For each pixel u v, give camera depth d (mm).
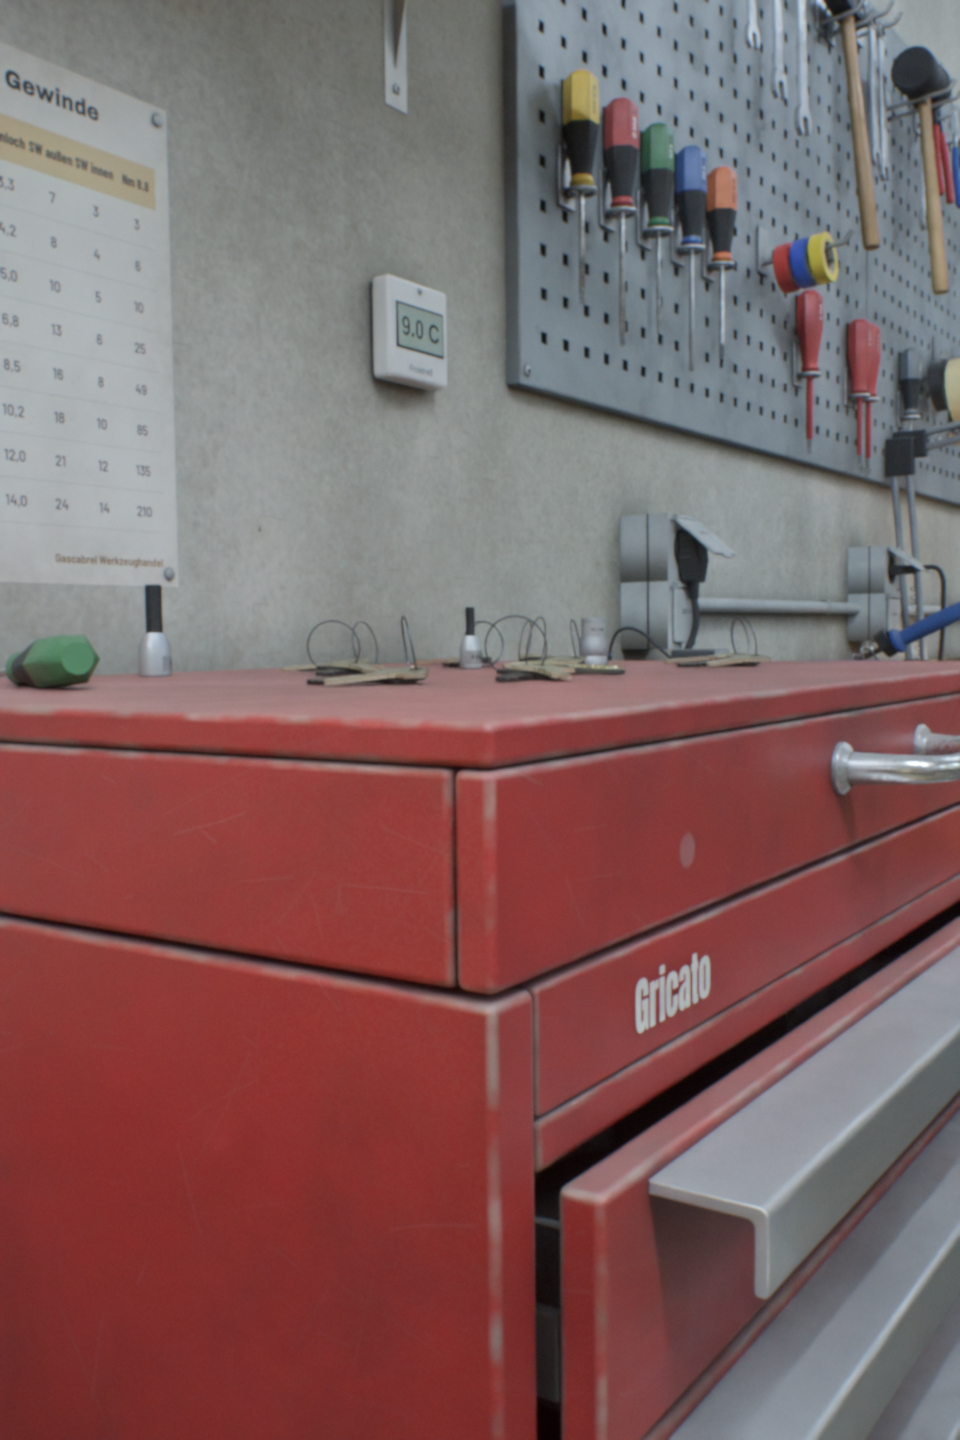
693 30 1409
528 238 1153
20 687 591
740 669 726
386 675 562
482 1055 330
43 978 425
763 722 467
